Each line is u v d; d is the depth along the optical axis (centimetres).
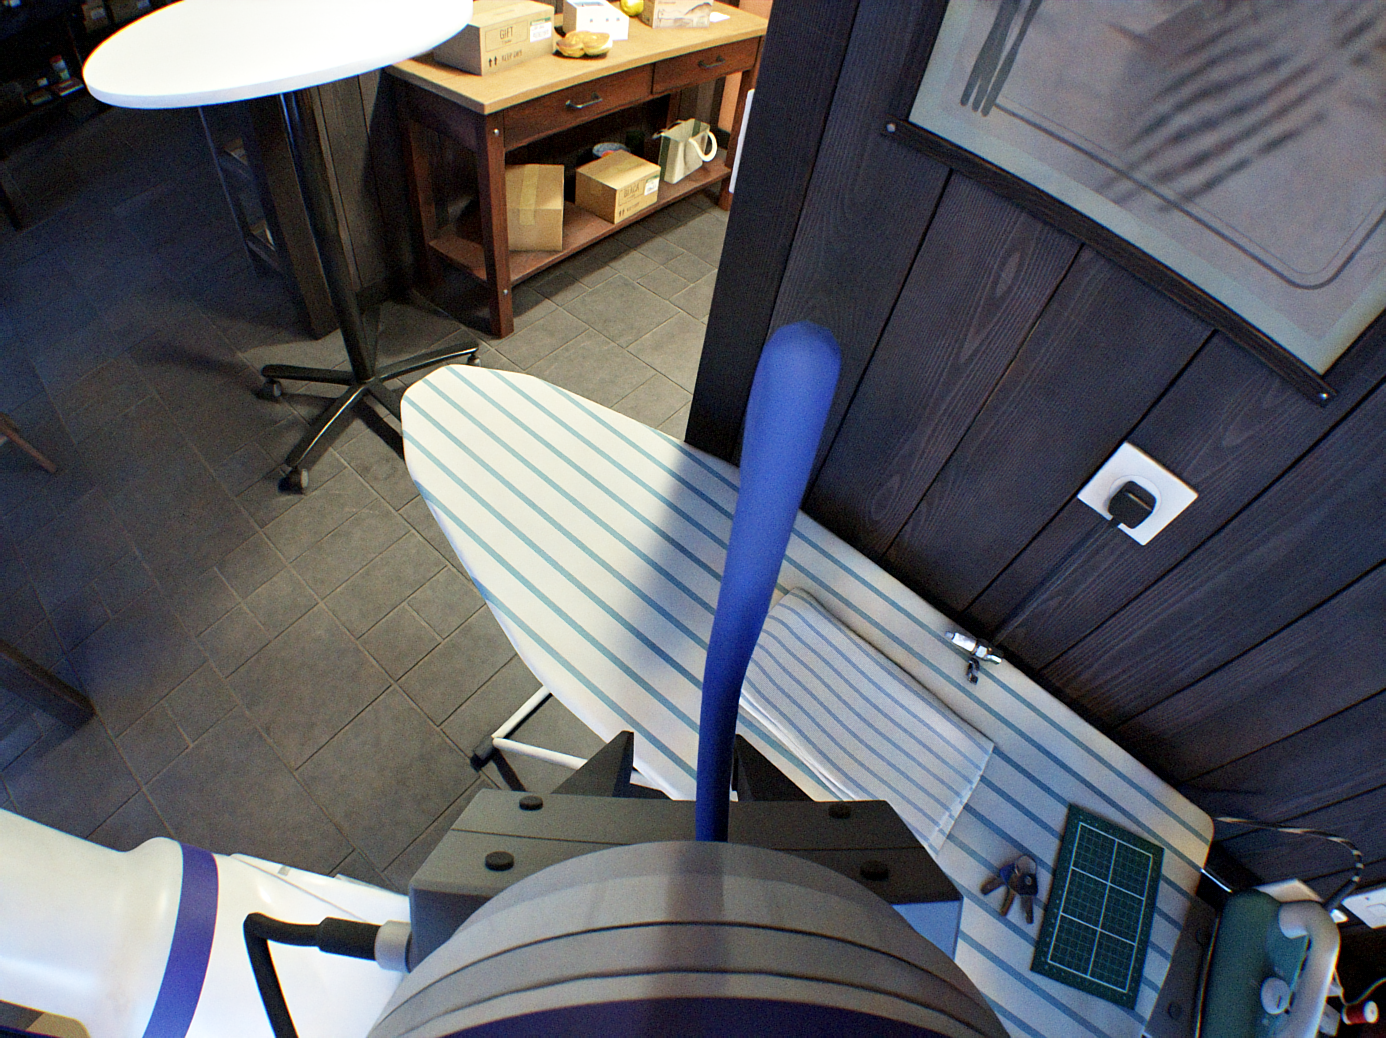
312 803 129.9
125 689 135.1
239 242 231.3
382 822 130.4
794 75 54.7
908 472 76.0
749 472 6.3
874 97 51.7
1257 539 51.3
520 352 211.9
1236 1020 47.7
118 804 120.7
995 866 59.9
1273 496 48.2
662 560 75.0
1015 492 67.5
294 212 169.5
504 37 154.0
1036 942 55.8
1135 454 54.7
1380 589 44.6
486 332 215.4
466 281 229.2
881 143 54.1
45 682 113.9
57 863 30.7
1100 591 67.2
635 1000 5.5
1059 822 63.0
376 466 180.5
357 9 105.3
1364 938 63.6
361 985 40.0
